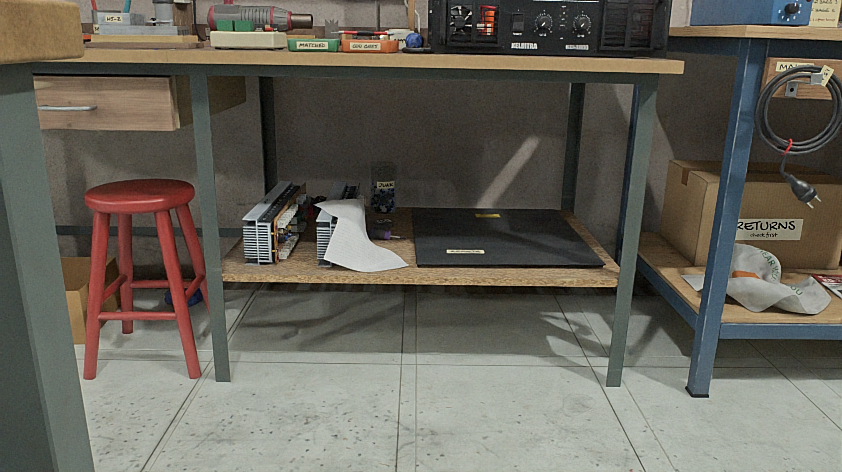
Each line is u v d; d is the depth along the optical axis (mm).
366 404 1519
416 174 2162
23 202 308
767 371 1707
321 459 1319
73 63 1366
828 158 2163
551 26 1376
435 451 1353
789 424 1469
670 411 1515
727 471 1305
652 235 2145
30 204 314
